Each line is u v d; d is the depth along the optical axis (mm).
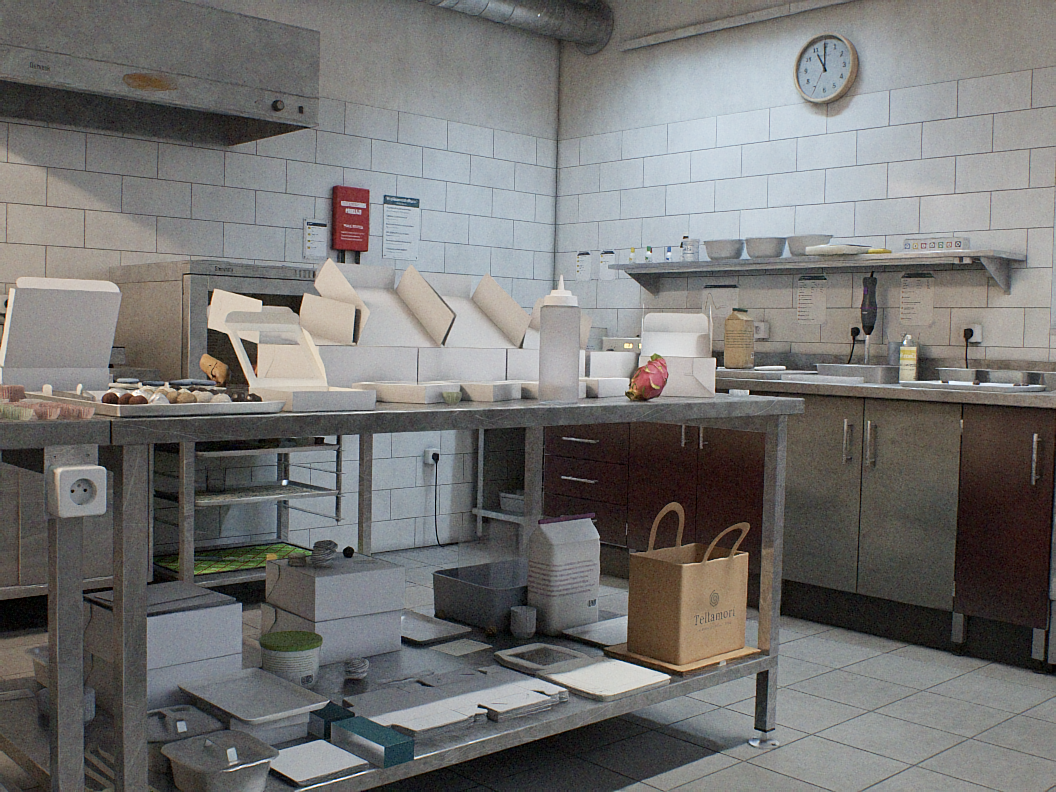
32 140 4273
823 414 4166
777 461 2887
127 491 1739
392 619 2867
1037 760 2844
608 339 5335
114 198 4503
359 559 2941
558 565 3047
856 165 4800
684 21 5473
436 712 2341
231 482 4919
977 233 4410
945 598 3821
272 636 2595
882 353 4724
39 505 3728
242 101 4095
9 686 2487
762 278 5162
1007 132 4312
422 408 2117
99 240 4472
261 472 5016
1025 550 3616
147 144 4584
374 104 5323
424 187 5540
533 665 2728
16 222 4250
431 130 5551
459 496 5789
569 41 5833
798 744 2948
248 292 4087
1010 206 4310
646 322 3193
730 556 2864
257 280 4109
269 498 4305
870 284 4620
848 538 4095
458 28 5635
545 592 3060
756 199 5179
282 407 1899
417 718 2301
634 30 5710
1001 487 3673
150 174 4600
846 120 4829
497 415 2201
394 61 5386
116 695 1768
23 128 4248
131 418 1709
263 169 4946
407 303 3005
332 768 2049
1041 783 2690
